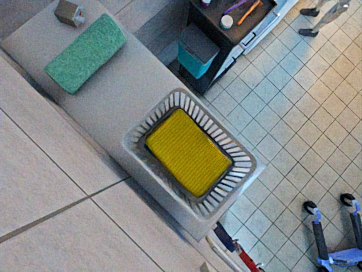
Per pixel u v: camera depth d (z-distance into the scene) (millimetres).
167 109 479
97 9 505
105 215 204
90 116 477
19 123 217
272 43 1944
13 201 121
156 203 458
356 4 2070
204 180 417
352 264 1677
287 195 1805
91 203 201
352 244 1811
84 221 165
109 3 787
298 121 1886
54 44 487
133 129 394
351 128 1925
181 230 438
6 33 584
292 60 1944
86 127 474
